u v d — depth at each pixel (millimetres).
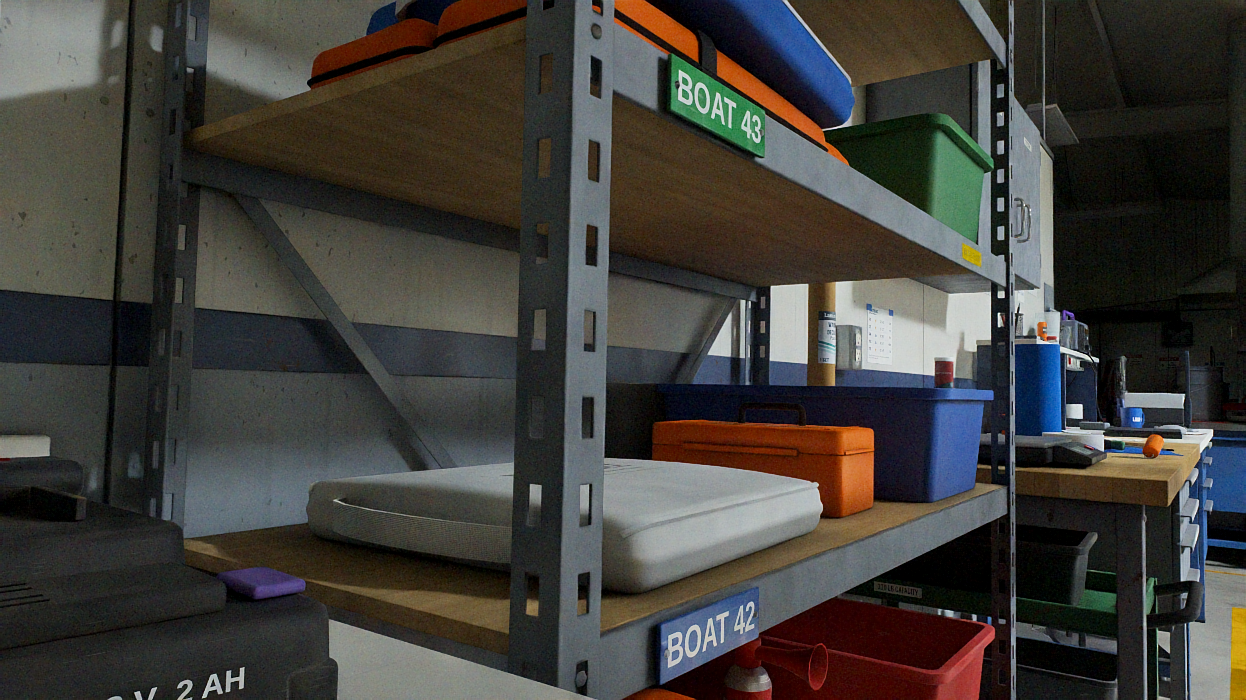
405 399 1007
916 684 1135
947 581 1780
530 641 478
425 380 1065
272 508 894
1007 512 1400
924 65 1514
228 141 762
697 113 590
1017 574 1702
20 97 713
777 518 781
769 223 1077
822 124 922
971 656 1219
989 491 1331
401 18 782
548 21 497
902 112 2299
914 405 1160
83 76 753
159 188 778
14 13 711
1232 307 14168
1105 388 10407
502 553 613
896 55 1472
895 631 1439
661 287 1508
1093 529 1469
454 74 586
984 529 1986
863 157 1223
